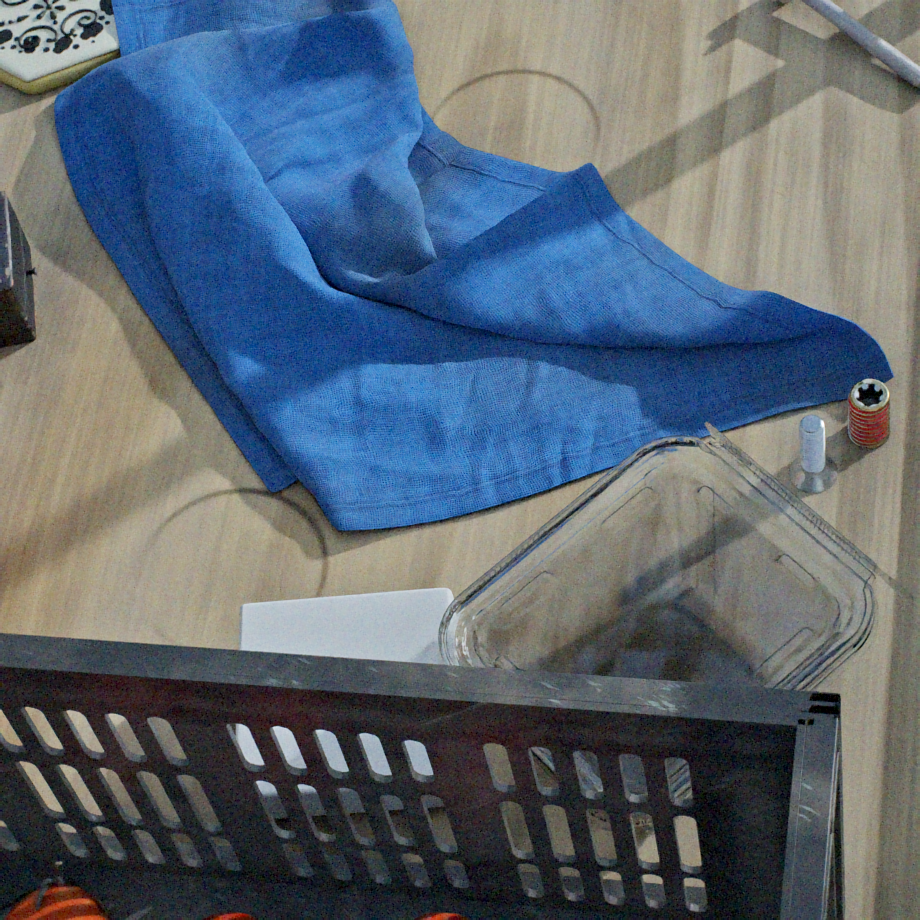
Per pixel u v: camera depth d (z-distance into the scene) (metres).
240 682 0.783
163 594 1.004
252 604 0.966
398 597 0.959
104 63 1.155
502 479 1.010
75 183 1.122
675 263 1.053
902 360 1.016
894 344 1.021
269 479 1.024
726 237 1.060
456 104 1.119
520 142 1.102
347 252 1.056
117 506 1.030
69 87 1.146
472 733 0.788
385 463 1.019
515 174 1.091
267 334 1.050
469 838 0.856
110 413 1.055
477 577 0.989
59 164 1.131
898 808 0.915
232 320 1.054
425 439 1.022
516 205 1.082
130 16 1.160
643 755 0.782
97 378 1.065
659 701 0.761
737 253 1.055
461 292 1.040
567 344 1.041
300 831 0.873
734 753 0.772
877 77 1.095
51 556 1.021
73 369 1.070
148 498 1.030
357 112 1.119
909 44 1.102
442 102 1.121
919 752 0.925
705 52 1.115
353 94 1.125
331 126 1.116
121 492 1.033
